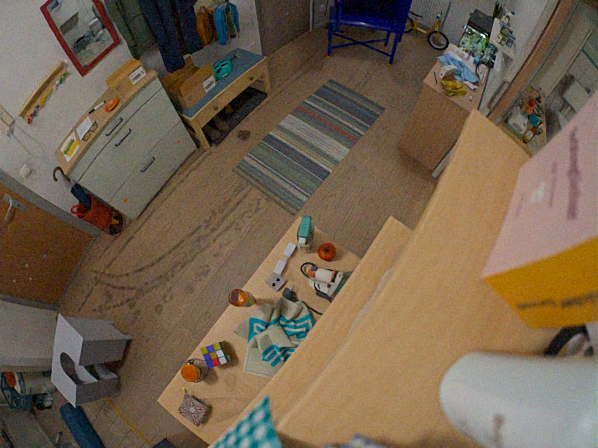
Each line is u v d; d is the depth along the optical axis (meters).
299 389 0.402
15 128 0.678
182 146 1.867
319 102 2.216
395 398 0.131
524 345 0.134
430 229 0.163
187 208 1.929
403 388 0.133
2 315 0.862
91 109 1.159
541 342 0.132
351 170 2.005
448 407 0.114
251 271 1.785
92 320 1.412
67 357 1.128
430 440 0.118
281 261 0.892
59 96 0.891
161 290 1.741
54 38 0.580
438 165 1.854
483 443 0.077
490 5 1.609
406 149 2.020
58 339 1.033
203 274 1.779
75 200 1.459
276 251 0.926
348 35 2.602
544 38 0.476
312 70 2.367
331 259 0.883
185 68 1.591
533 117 1.185
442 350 0.139
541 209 0.113
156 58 1.387
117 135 1.258
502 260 0.134
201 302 1.720
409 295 0.151
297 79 2.323
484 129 0.191
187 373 0.702
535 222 0.114
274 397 0.397
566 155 0.098
